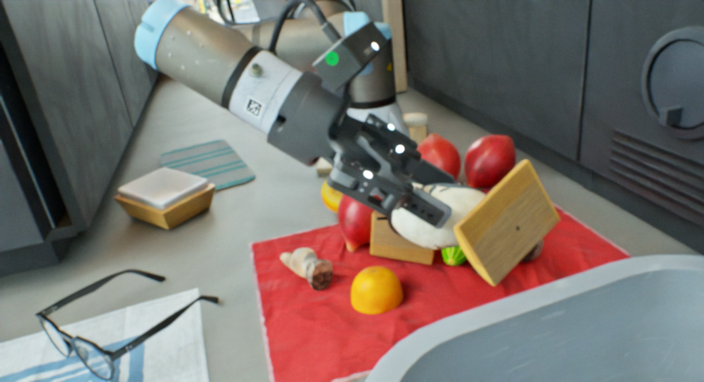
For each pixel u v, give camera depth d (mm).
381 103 845
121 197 768
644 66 521
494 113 861
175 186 802
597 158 633
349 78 370
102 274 647
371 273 518
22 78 570
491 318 311
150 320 546
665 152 527
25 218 585
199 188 754
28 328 562
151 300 582
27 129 618
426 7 1044
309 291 560
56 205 657
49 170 659
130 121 1049
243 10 7576
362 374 442
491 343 309
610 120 597
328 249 635
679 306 337
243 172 898
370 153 429
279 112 421
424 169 483
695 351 339
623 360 345
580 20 610
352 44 374
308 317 520
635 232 590
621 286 331
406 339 303
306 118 419
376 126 467
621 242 576
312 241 657
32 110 585
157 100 1510
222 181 872
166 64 433
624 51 554
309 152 430
